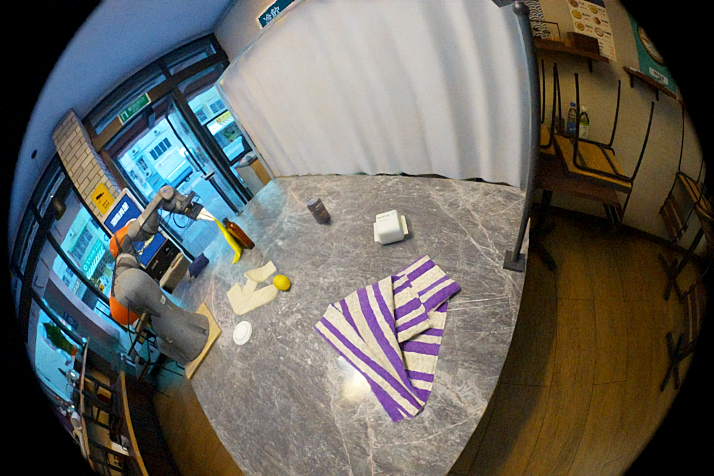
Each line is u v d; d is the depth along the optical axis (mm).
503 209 639
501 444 577
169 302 614
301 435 385
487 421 705
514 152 594
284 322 656
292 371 526
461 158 747
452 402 350
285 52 700
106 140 896
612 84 358
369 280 656
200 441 938
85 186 708
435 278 573
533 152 279
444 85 559
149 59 920
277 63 775
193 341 640
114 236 577
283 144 1265
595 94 509
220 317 778
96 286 1038
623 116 423
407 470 268
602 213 957
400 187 924
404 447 311
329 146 1075
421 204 803
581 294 862
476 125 629
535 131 250
